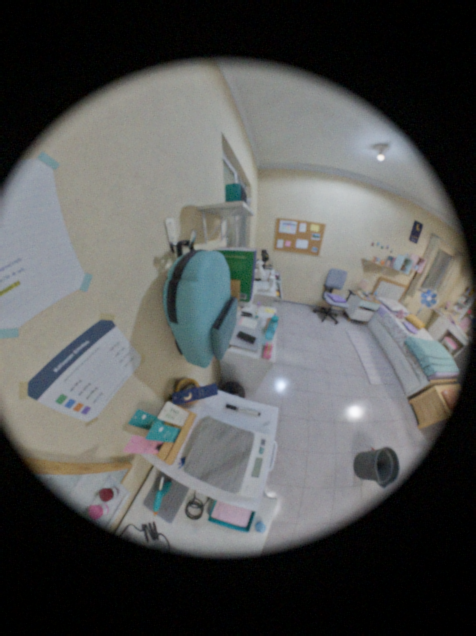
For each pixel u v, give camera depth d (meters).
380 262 1.359
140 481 0.206
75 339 0.133
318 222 1.548
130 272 0.222
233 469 0.197
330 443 0.604
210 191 0.426
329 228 1.533
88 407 0.138
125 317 0.228
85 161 0.069
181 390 0.429
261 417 0.347
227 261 0.554
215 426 0.303
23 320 0.059
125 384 0.231
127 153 0.116
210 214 0.476
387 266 1.244
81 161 0.064
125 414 0.221
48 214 0.063
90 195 0.104
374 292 1.557
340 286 1.884
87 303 0.150
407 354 0.749
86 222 0.117
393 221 0.895
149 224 0.233
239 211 0.444
